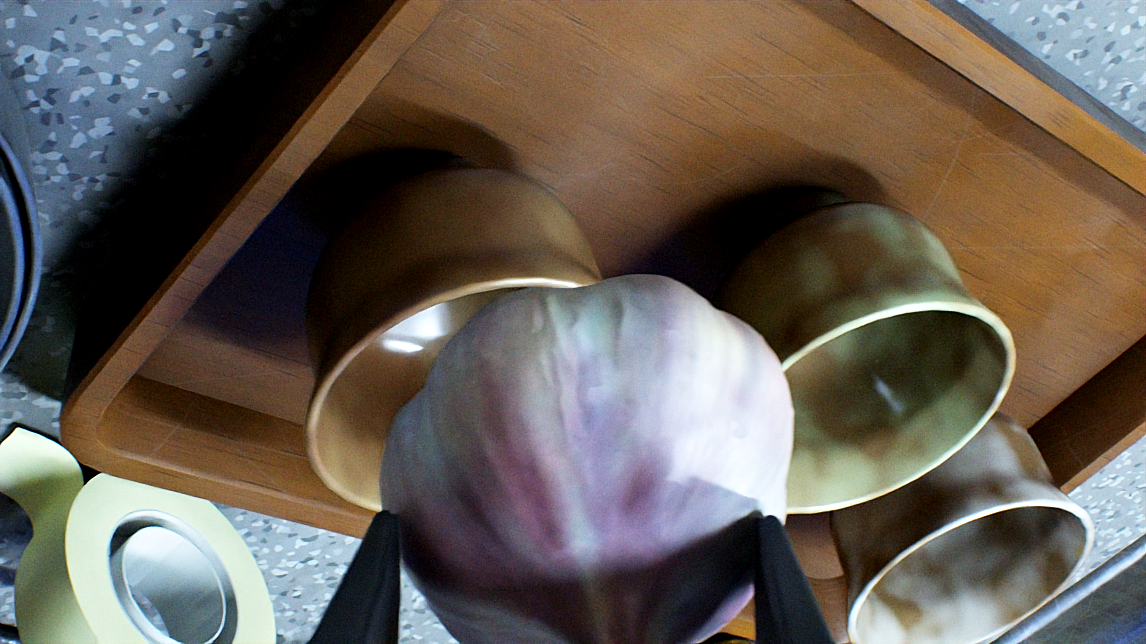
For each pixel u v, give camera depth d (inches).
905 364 15.93
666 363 9.05
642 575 9.13
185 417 14.73
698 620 9.45
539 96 13.53
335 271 12.86
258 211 12.62
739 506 9.31
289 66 12.64
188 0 12.24
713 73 13.90
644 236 15.10
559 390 8.97
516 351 9.11
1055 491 17.09
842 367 16.20
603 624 9.10
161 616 15.96
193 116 13.01
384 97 13.08
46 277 13.77
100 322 13.63
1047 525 18.15
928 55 14.47
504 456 8.97
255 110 12.82
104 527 14.94
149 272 13.23
